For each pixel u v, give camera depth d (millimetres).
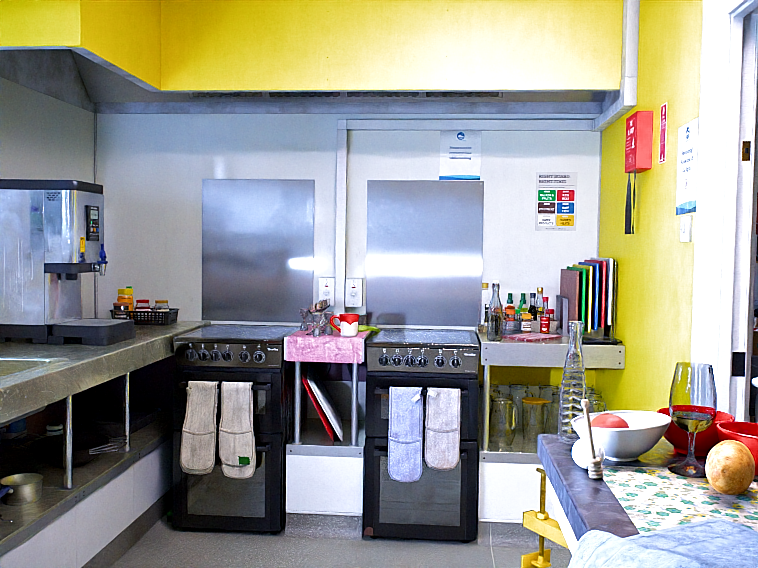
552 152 3774
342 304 3847
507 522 3315
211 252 3935
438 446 3202
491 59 3209
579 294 3409
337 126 3805
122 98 3876
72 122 3724
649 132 2839
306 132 3871
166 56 3324
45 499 2615
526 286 3816
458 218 3821
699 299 2233
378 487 3301
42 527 2511
